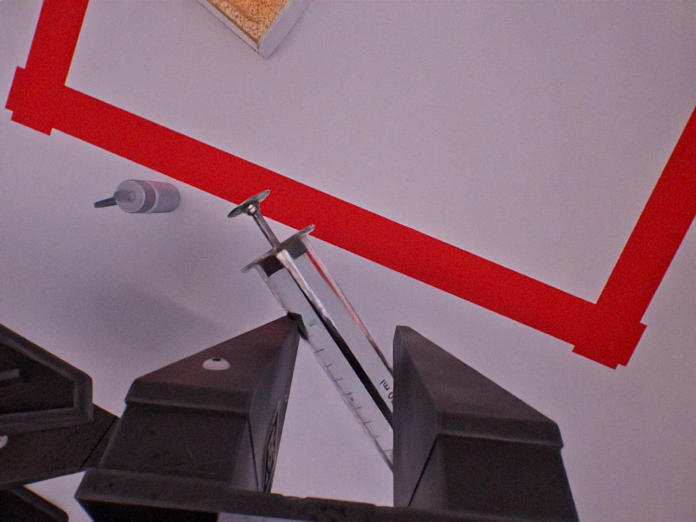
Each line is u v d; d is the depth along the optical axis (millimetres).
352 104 369
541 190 364
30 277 410
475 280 376
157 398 94
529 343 378
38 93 390
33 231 405
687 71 346
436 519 80
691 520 383
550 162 361
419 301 382
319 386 398
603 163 358
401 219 376
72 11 380
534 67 355
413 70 363
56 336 414
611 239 364
